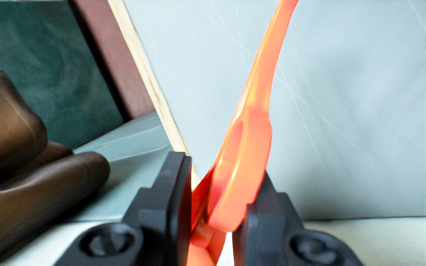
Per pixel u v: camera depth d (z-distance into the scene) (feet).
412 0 0.348
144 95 4.665
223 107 0.532
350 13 0.382
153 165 1.475
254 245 0.190
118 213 1.027
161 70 0.565
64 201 1.142
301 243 0.169
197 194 0.333
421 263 0.392
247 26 0.453
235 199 0.203
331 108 0.442
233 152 0.290
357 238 0.476
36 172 1.090
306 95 0.452
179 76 0.551
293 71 0.447
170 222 0.188
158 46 0.547
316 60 0.425
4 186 1.042
